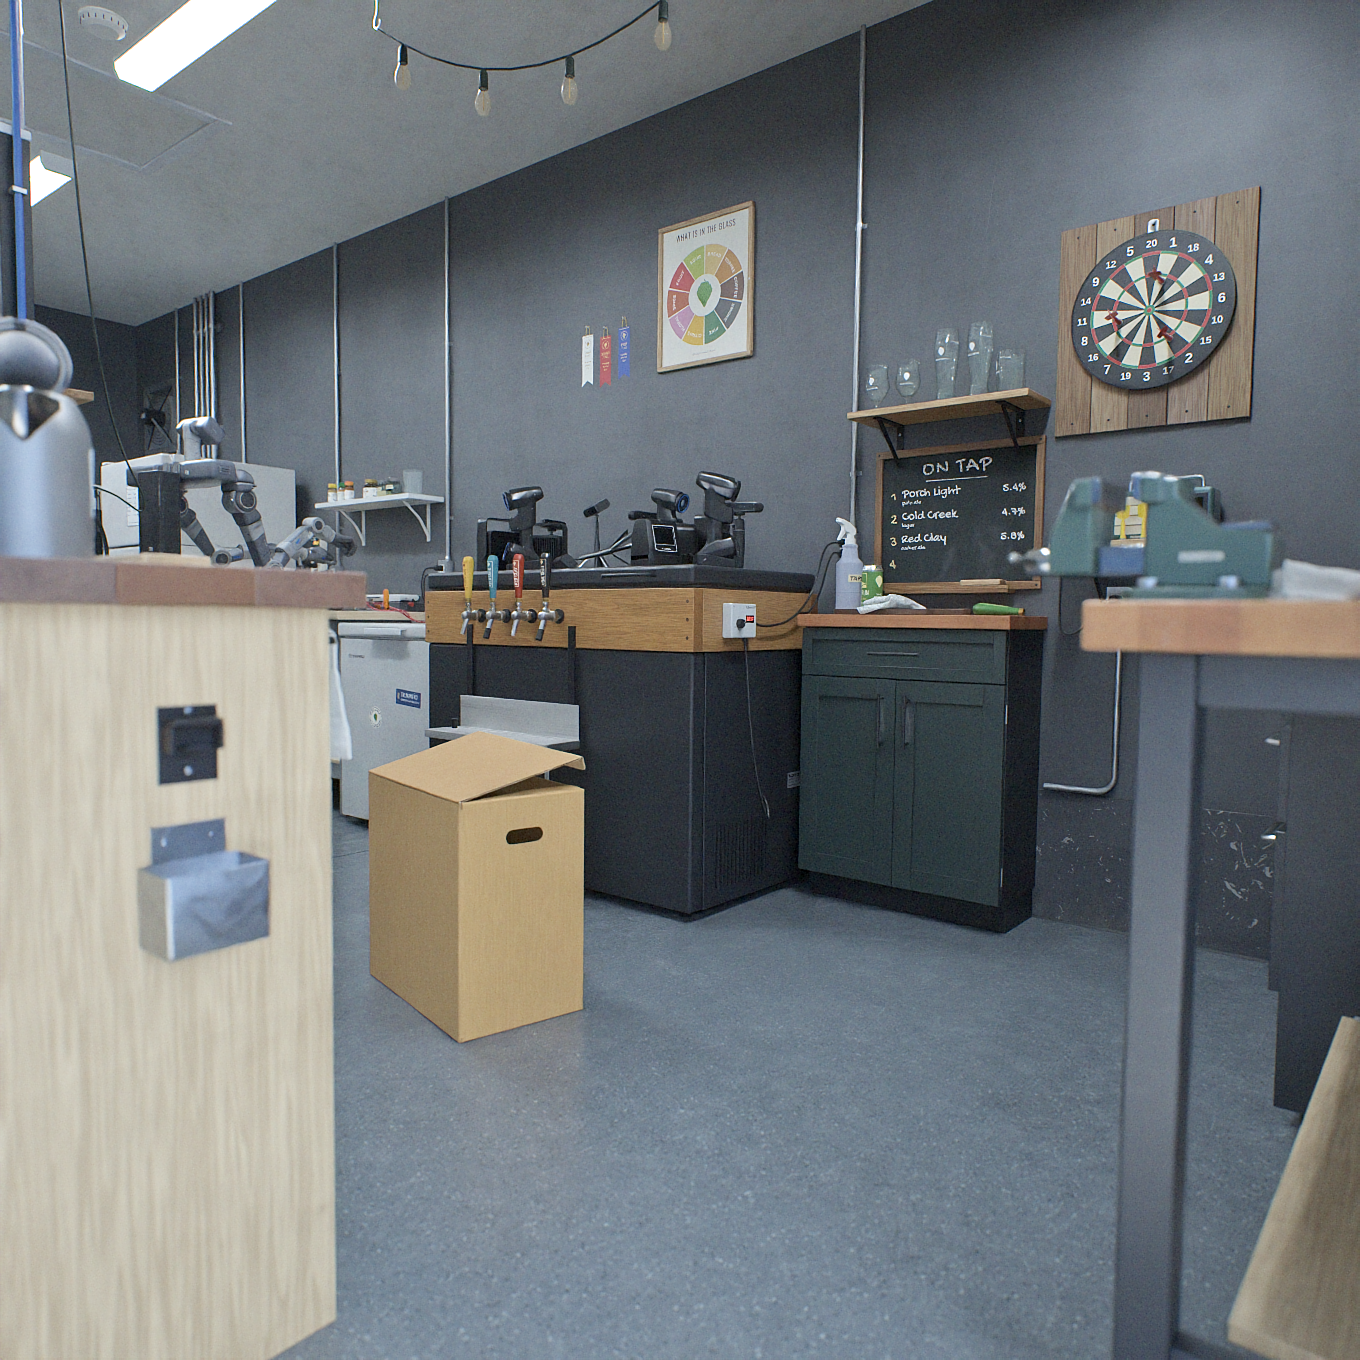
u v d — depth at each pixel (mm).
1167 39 2663
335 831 4050
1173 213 2656
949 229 3066
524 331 4279
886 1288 1311
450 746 2484
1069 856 2907
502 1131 1701
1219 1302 1291
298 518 5472
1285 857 1731
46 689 959
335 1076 1897
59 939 978
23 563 896
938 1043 2076
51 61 3458
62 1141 989
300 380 5405
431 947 2143
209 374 6039
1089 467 2833
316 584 1121
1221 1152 1659
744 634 2929
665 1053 2013
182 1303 1090
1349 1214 1115
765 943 2706
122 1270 1039
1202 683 895
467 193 4478
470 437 4531
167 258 5374
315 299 5282
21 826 948
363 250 4993
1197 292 2614
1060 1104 1818
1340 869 1680
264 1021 1149
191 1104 1088
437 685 3546
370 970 2434
